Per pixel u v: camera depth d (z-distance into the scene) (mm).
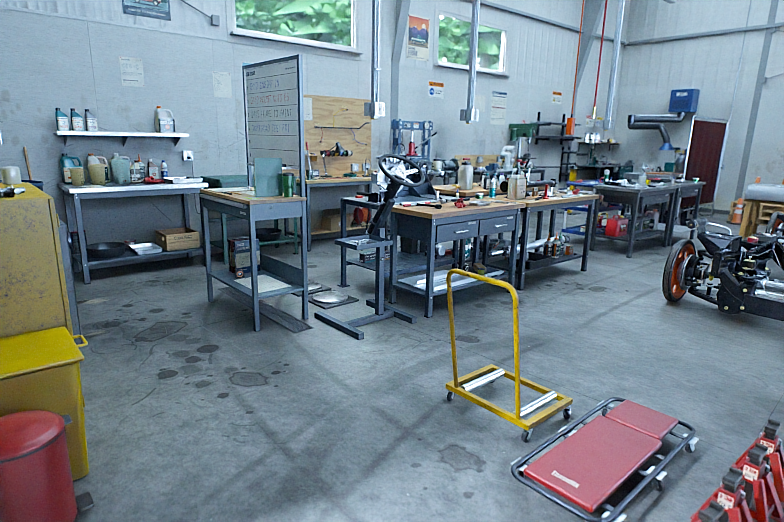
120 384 2884
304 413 2624
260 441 2376
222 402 2714
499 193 5314
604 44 10914
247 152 4294
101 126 5084
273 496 2016
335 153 6814
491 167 8195
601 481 1970
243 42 5838
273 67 3774
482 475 2169
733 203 9430
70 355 1990
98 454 2255
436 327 3857
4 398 1852
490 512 1954
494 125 9053
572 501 1889
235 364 3166
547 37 9560
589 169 11480
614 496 2057
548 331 3824
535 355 3392
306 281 3899
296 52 6299
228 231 6179
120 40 5045
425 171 4882
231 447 2326
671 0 10122
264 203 3529
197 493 2024
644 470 2224
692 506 2010
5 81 4530
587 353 3441
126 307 4153
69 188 4523
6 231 2111
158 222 5624
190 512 1922
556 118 10276
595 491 1913
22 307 2200
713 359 3388
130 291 4572
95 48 4922
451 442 2400
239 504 1969
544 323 3990
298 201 3721
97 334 3588
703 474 2206
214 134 5836
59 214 4998
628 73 11505
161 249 5212
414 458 2274
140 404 2677
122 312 4036
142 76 5234
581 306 4420
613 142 11673
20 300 2190
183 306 4205
